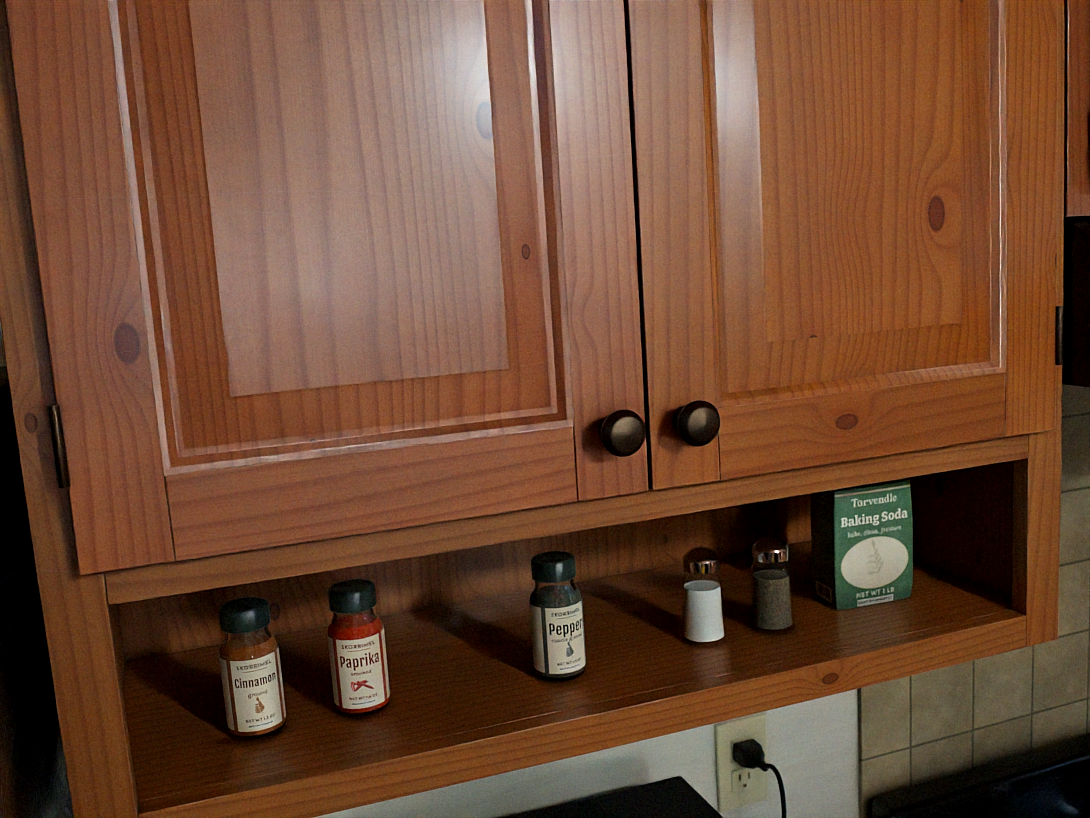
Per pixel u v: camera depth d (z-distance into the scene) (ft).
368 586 2.711
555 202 2.384
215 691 2.940
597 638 3.167
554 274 2.414
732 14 2.490
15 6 1.957
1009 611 3.161
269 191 2.163
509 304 2.378
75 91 2.011
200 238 2.134
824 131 2.603
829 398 2.702
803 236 2.619
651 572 3.774
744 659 2.935
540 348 2.433
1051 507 3.101
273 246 2.180
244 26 2.106
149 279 2.109
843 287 2.679
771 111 2.545
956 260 2.793
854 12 2.591
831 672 2.892
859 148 2.644
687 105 2.461
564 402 2.457
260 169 2.152
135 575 2.222
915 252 2.743
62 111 2.007
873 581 3.283
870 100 2.638
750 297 2.598
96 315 2.074
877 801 4.220
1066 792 4.446
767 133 2.548
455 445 2.368
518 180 2.359
